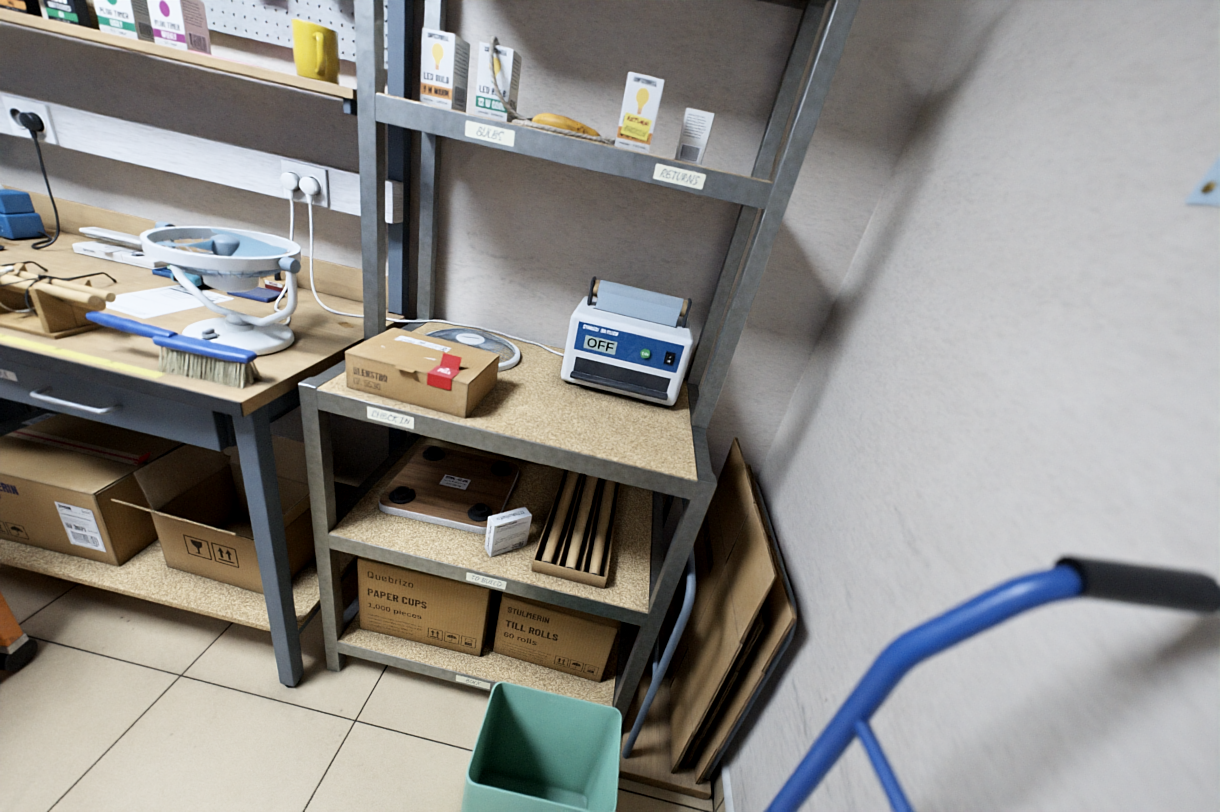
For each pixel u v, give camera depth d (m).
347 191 1.126
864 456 0.904
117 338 0.900
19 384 0.902
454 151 1.163
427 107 0.850
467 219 1.230
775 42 0.993
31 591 1.306
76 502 1.115
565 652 1.230
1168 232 0.467
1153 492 0.428
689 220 1.165
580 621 1.171
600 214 1.184
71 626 1.247
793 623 0.903
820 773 0.481
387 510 1.133
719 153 1.094
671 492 0.886
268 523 0.962
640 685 1.382
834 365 1.123
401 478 1.227
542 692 0.979
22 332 0.852
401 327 1.301
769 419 1.370
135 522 1.219
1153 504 0.426
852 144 1.054
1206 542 0.384
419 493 1.191
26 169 1.322
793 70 0.966
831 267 1.171
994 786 0.507
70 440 1.230
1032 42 0.721
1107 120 0.563
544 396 1.045
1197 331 0.424
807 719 0.883
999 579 0.560
